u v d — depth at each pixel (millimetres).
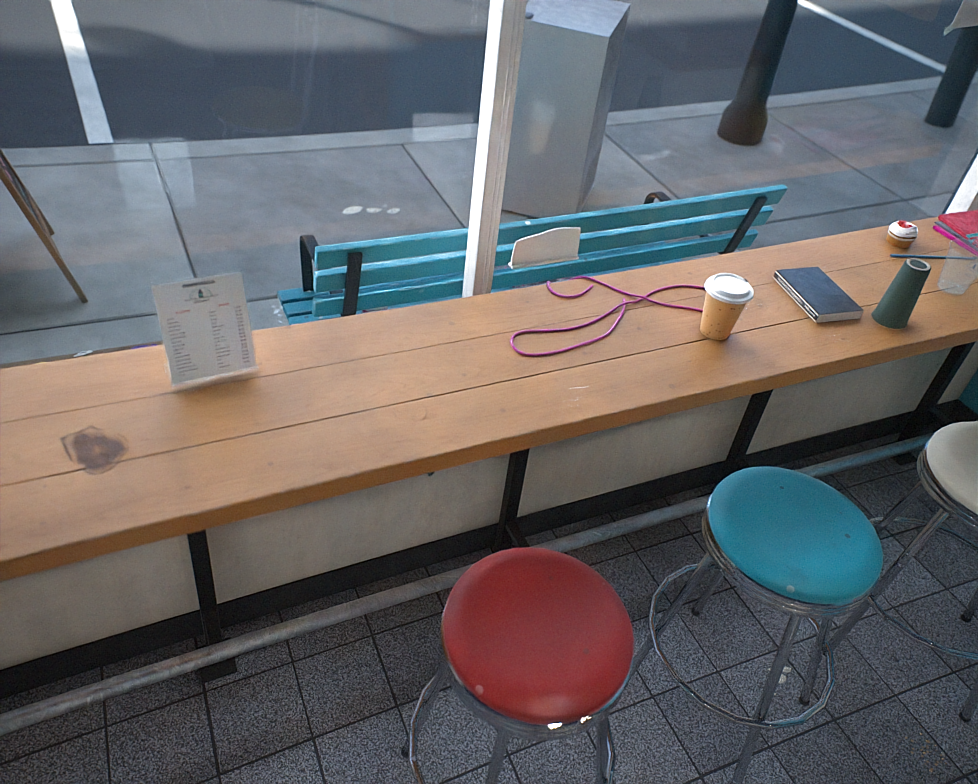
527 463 2280
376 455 1390
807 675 2121
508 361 1622
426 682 2110
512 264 1636
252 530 1991
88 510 1245
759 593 1681
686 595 1915
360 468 1364
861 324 1858
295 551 2104
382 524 2182
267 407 1448
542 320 1739
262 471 1336
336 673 2103
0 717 1696
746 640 2315
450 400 1515
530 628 1487
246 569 2069
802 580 1651
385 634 2198
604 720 1600
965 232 2192
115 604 1956
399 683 2100
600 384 1599
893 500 2798
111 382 1454
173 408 1422
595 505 2545
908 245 2144
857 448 2976
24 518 1225
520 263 1643
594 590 1566
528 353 1639
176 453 1346
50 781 1867
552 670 1431
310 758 1944
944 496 1949
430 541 2317
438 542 2325
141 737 1947
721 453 2671
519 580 1563
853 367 1787
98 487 1279
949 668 2337
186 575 1994
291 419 1432
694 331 1770
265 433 1401
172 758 1919
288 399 1470
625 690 2157
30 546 1191
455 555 2400
